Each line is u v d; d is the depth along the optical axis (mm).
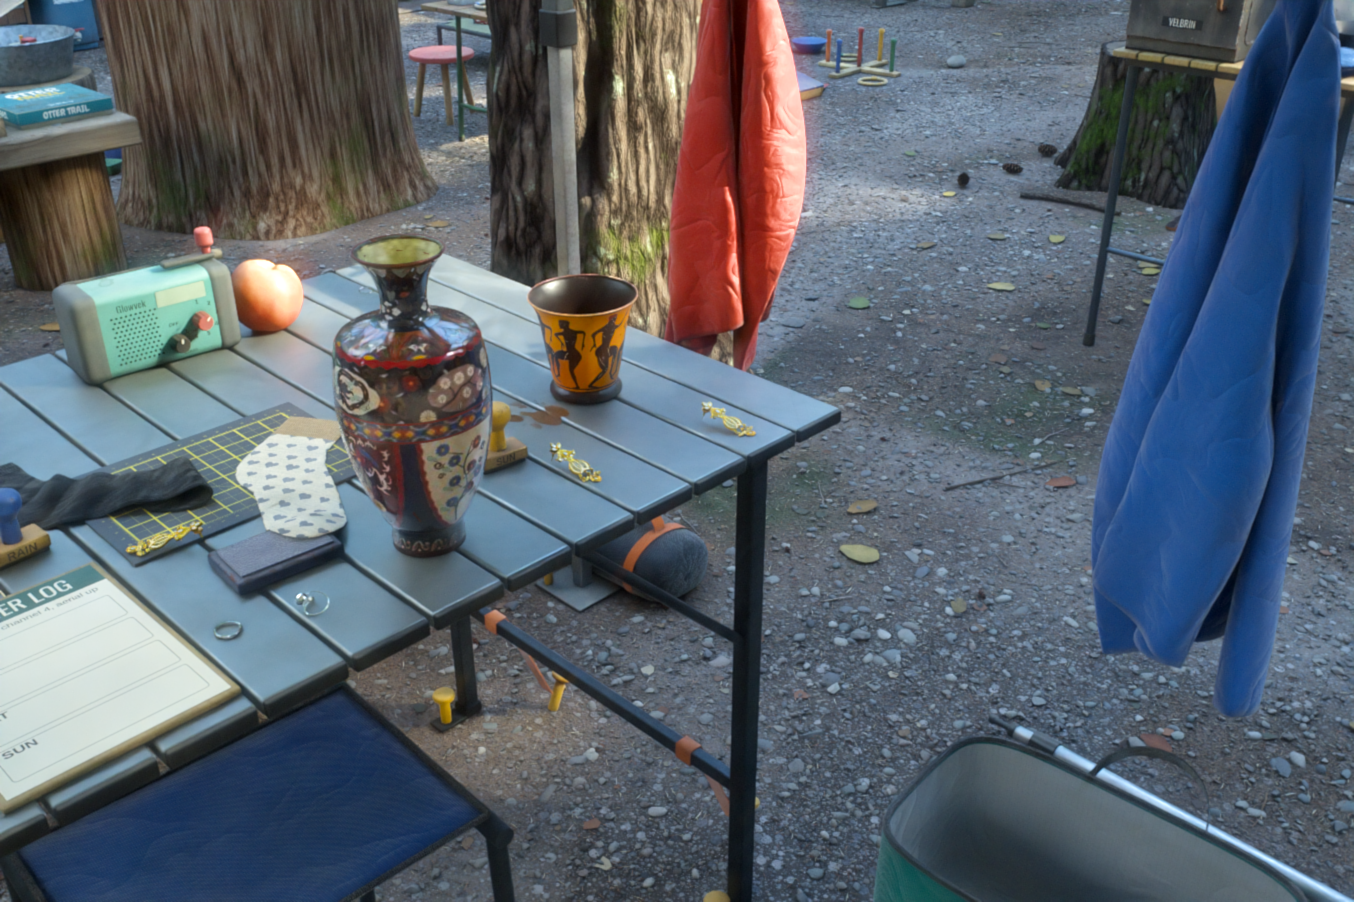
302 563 1001
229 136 3855
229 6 3681
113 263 3626
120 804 1200
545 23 1800
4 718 842
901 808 1458
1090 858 1520
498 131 2598
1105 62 4215
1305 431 1277
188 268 1352
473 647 2104
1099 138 4296
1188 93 4113
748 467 1179
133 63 3827
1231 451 1259
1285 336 1248
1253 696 1381
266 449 1177
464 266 1623
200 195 3936
